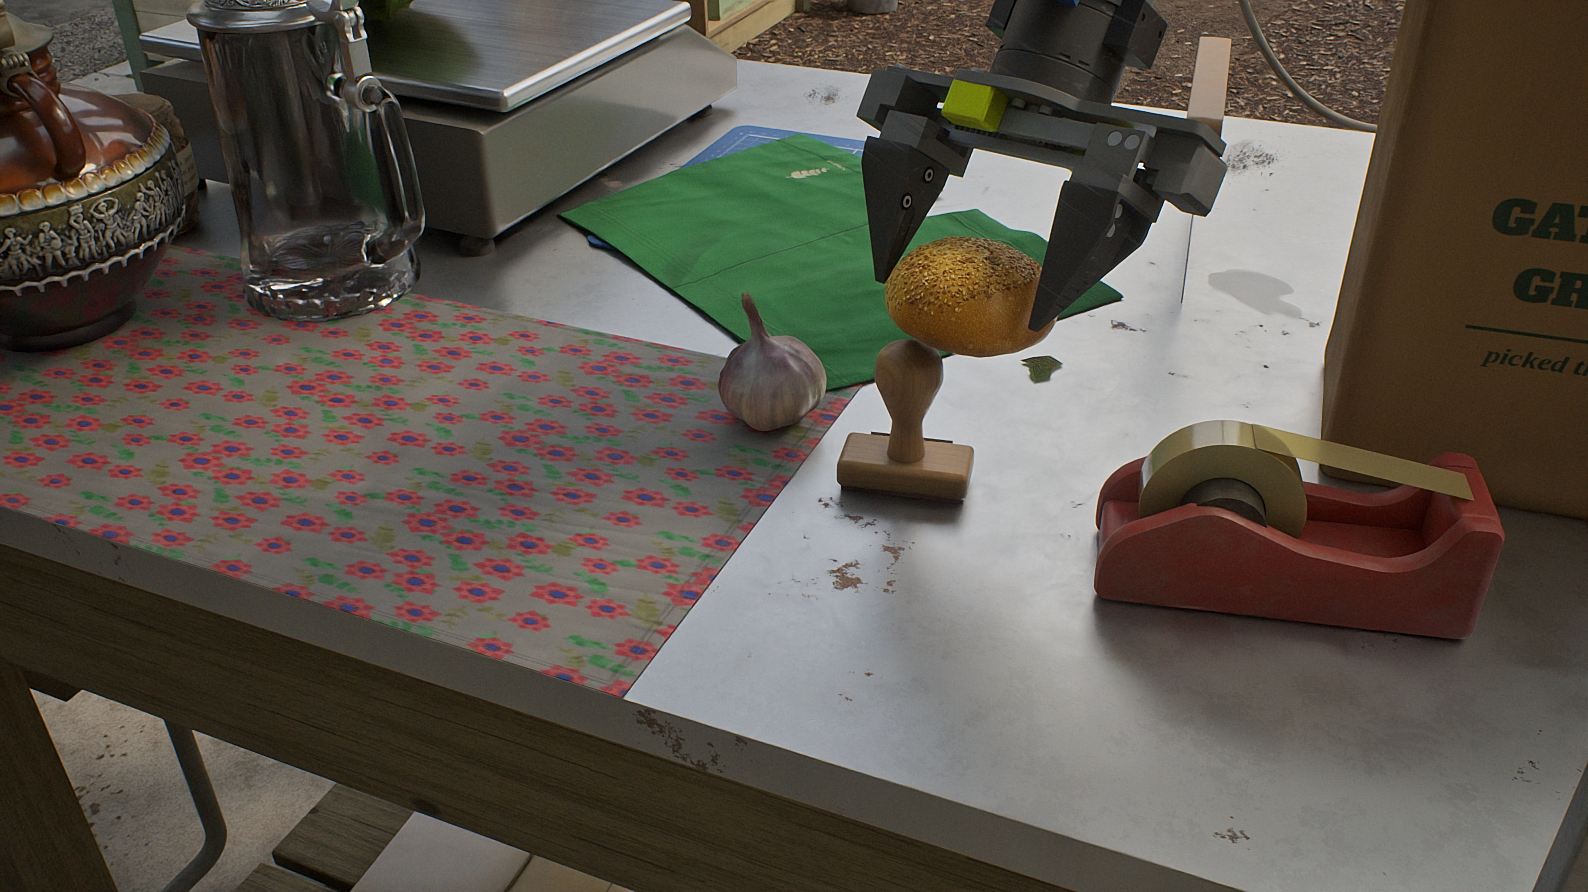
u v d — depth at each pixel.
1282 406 0.697
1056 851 0.469
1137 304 0.797
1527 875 0.446
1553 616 0.555
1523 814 0.467
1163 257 0.850
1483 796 0.474
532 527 0.618
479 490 0.644
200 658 0.721
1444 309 0.582
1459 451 0.613
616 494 0.640
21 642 0.796
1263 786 0.480
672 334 0.776
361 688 0.672
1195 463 0.544
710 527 0.616
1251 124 1.050
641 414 0.700
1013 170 0.978
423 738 0.672
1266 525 0.537
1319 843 0.458
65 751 1.722
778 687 0.528
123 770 1.693
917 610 0.565
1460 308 0.579
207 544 0.612
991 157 1.001
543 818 0.665
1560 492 0.606
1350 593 0.539
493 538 0.612
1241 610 0.555
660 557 0.598
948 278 0.566
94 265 0.721
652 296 0.817
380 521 0.625
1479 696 0.516
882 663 0.538
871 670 0.535
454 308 0.807
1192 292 0.809
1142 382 0.720
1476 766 0.486
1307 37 4.233
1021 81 0.556
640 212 0.913
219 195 0.966
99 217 0.712
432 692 0.649
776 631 0.556
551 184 0.901
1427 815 0.468
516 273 0.848
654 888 0.656
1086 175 0.537
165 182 0.752
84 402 0.721
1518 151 0.539
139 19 3.846
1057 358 0.744
